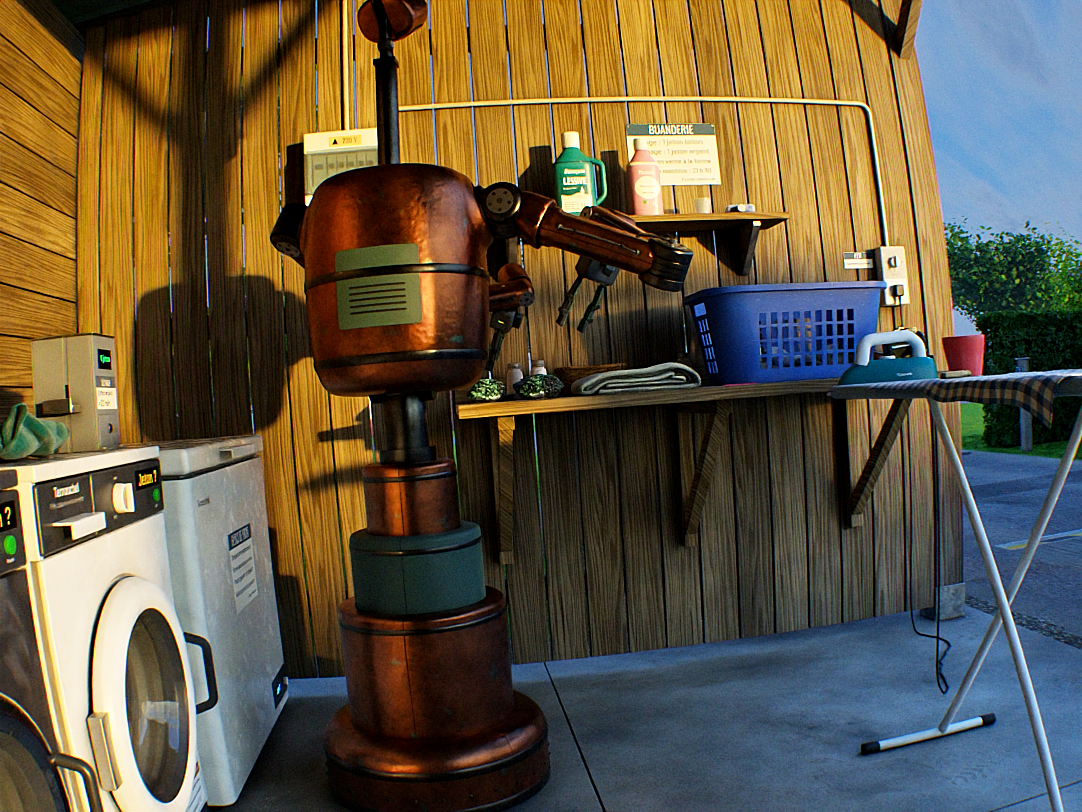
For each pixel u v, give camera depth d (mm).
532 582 2890
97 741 1172
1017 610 3008
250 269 2794
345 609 1976
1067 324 8958
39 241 2424
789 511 2973
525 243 2880
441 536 1931
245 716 2106
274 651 2565
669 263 1942
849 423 2946
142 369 2760
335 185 1902
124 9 2923
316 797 2003
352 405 2830
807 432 2978
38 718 1021
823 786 1859
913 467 3019
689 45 2931
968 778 1754
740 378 2546
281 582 2810
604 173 2794
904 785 1788
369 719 1910
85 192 2733
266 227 2798
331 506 2825
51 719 1060
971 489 6201
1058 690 2150
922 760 1900
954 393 1539
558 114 2888
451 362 1908
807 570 2996
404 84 2838
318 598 2822
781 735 2202
